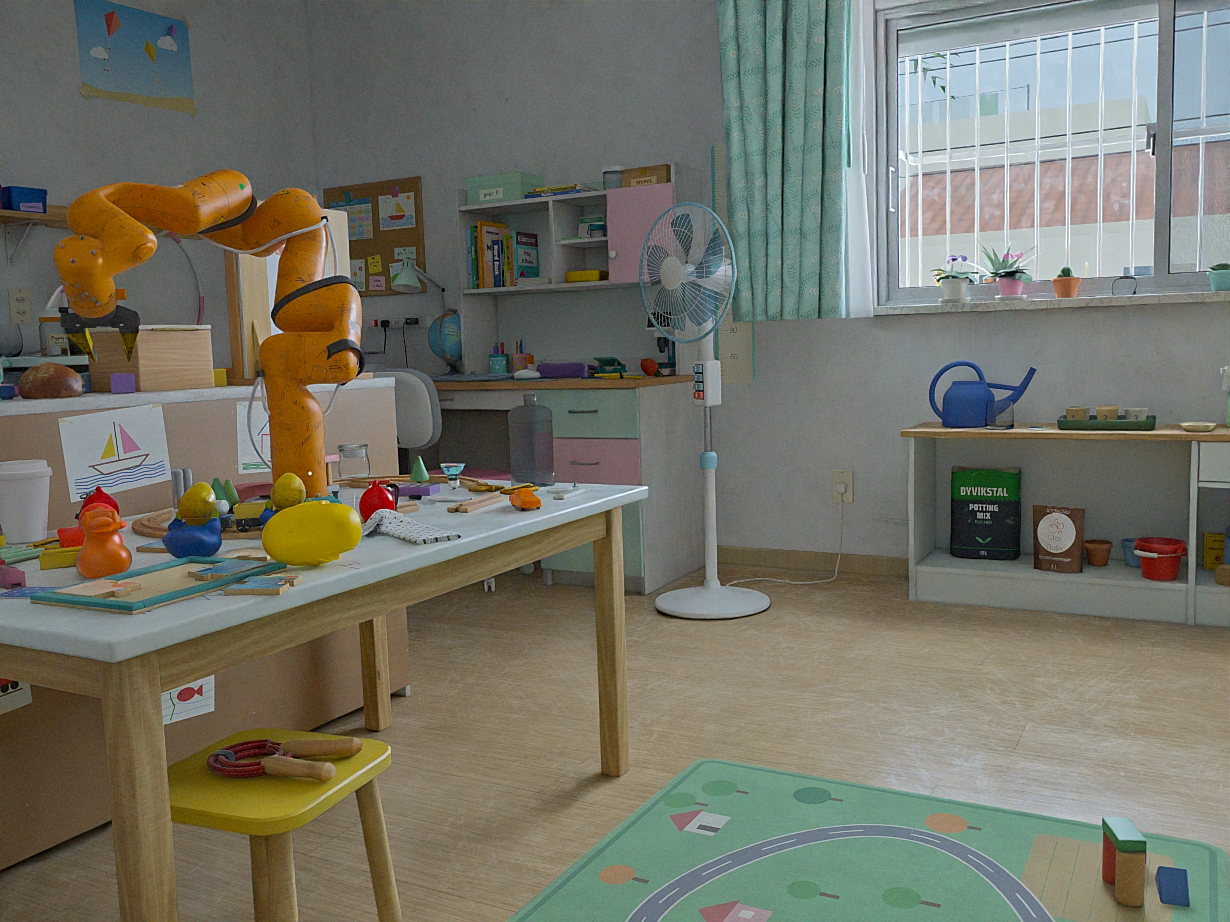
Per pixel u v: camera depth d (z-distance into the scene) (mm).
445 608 3580
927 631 3117
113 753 1168
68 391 1896
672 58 4039
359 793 1483
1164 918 1560
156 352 2102
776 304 3504
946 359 3676
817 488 3948
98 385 2149
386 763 1472
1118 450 3407
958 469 3610
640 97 4119
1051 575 3266
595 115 4220
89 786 1909
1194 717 2366
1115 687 2580
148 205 1825
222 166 4471
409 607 3610
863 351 3811
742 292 3555
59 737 1856
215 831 1955
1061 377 3507
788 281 3476
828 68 3366
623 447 3636
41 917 1673
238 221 1970
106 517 1394
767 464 4033
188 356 2163
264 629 1330
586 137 4250
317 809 1327
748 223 3538
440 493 2119
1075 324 3469
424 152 4636
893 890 1663
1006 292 3506
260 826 1280
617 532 2105
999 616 3255
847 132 3402
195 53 4340
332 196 4893
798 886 1684
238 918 1651
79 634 1118
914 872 1716
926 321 3695
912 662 2827
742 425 4064
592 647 3063
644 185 3846
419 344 4763
